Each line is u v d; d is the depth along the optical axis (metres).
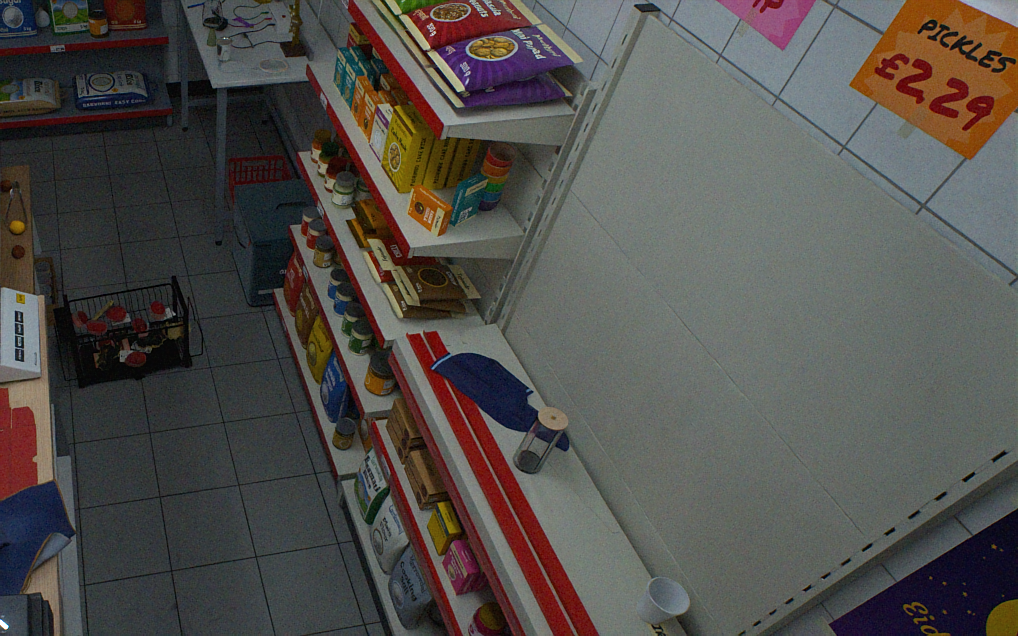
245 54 3.206
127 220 3.866
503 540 1.676
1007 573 0.989
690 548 1.519
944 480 1.013
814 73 1.161
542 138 1.703
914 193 1.042
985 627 1.024
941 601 1.076
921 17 1.004
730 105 1.289
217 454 2.894
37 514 1.679
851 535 1.172
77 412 3.024
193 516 2.711
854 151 1.116
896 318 1.063
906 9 1.021
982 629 1.028
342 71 2.342
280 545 2.638
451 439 1.862
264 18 3.375
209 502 2.751
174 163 4.218
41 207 3.932
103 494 2.769
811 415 1.213
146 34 4.087
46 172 4.145
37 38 4.041
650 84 1.464
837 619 1.242
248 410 3.040
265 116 4.462
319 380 2.932
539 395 1.956
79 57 4.387
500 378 1.980
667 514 1.572
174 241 3.756
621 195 1.585
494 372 1.993
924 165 1.025
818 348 1.186
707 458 1.443
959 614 1.054
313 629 2.437
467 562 1.928
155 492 2.777
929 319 1.020
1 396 1.928
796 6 1.175
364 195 2.530
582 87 1.639
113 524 2.686
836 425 1.173
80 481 2.806
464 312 2.230
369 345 2.562
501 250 1.957
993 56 0.931
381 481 2.388
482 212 1.989
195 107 4.629
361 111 2.231
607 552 1.657
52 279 3.553
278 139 4.396
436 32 1.725
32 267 2.271
